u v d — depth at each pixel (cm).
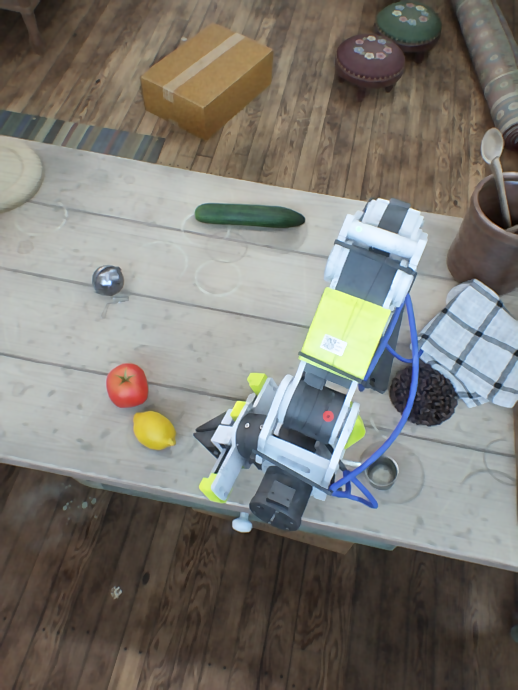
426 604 144.4
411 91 255.4
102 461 79.4
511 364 89.3
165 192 107.3
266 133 236.1
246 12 281.8
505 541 76.4
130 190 107.1
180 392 85.5
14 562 144.9
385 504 78.2
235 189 108.7
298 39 272.1
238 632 139.0
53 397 84.1
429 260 101.7
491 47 250.7
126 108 239.6
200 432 73.6
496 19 259.5
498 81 240.5
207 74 228.5
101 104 240.1
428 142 237.9
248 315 93.7
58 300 93.2
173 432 78.6
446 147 236.8
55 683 132.0
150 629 138.4
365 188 222.1
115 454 80.0
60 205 104.0
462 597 145.7
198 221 103.9
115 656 135.2
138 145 227.6
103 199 105.5
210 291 95.7
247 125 238.1
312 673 135.3
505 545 76.1
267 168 225.3
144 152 225.6
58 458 79.3
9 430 81.1
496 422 85.6
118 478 78.2
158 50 261.9
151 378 86.5
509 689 136.0
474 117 247.9
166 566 146.0
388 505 78.1
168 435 77.6
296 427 56.3
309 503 77.7
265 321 93.1
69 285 94.9
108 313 92.4
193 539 149.8
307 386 56.3
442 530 76.7
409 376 87.4
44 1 276.7
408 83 258.4
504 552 75.7
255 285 96.9
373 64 235.8
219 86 225.0
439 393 86.0
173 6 281.1
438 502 78.7
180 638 137.8
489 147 87.7
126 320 91.8
